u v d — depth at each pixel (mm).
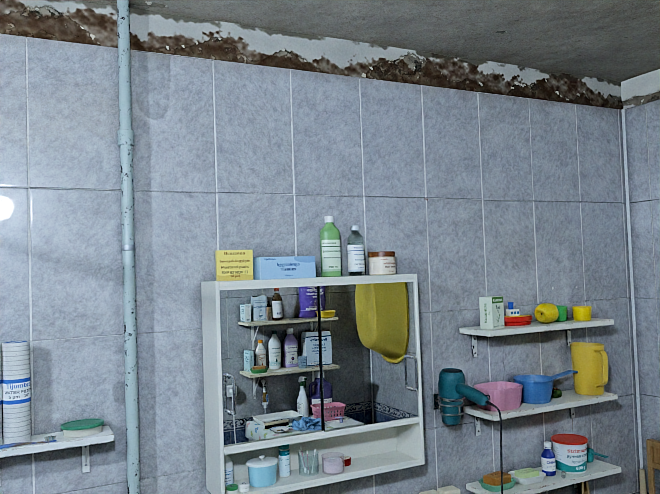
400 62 2207
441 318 2222
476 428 2259
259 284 1767
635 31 2119
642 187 2617
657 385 2568
